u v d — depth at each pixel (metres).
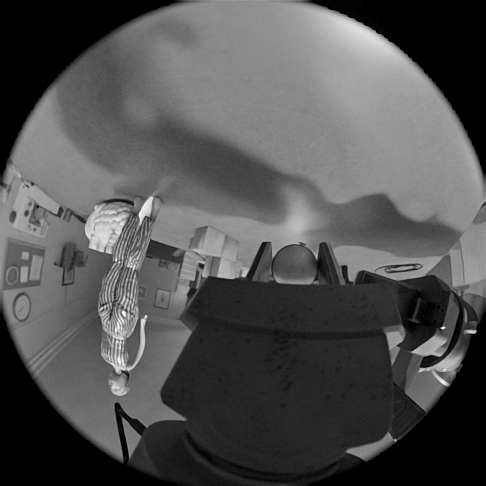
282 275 0.105
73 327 0.959
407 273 0.258
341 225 0.140
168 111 0.053
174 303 3.478
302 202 0.122
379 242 0.148
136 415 0.449
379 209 0.093
